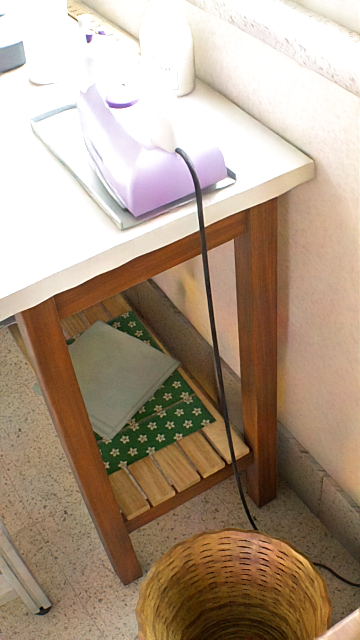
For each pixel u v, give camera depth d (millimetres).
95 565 1264
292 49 791
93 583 1236
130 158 739
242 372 1126
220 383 948
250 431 1210
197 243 875
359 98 762
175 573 1040
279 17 823
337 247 923
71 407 886
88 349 1375
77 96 982
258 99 930
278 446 1348
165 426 1253
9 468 1416
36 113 952
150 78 715
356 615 499
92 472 986
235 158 860
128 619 1185
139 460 1203
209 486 1218
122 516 1138
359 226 863
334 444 1170
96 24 1157
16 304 710
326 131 838
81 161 856
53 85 1012
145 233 765
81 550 1286
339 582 1242
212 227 875
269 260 958
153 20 909
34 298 720
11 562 1047
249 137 893
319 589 966
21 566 1056
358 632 489
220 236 892
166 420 1263
